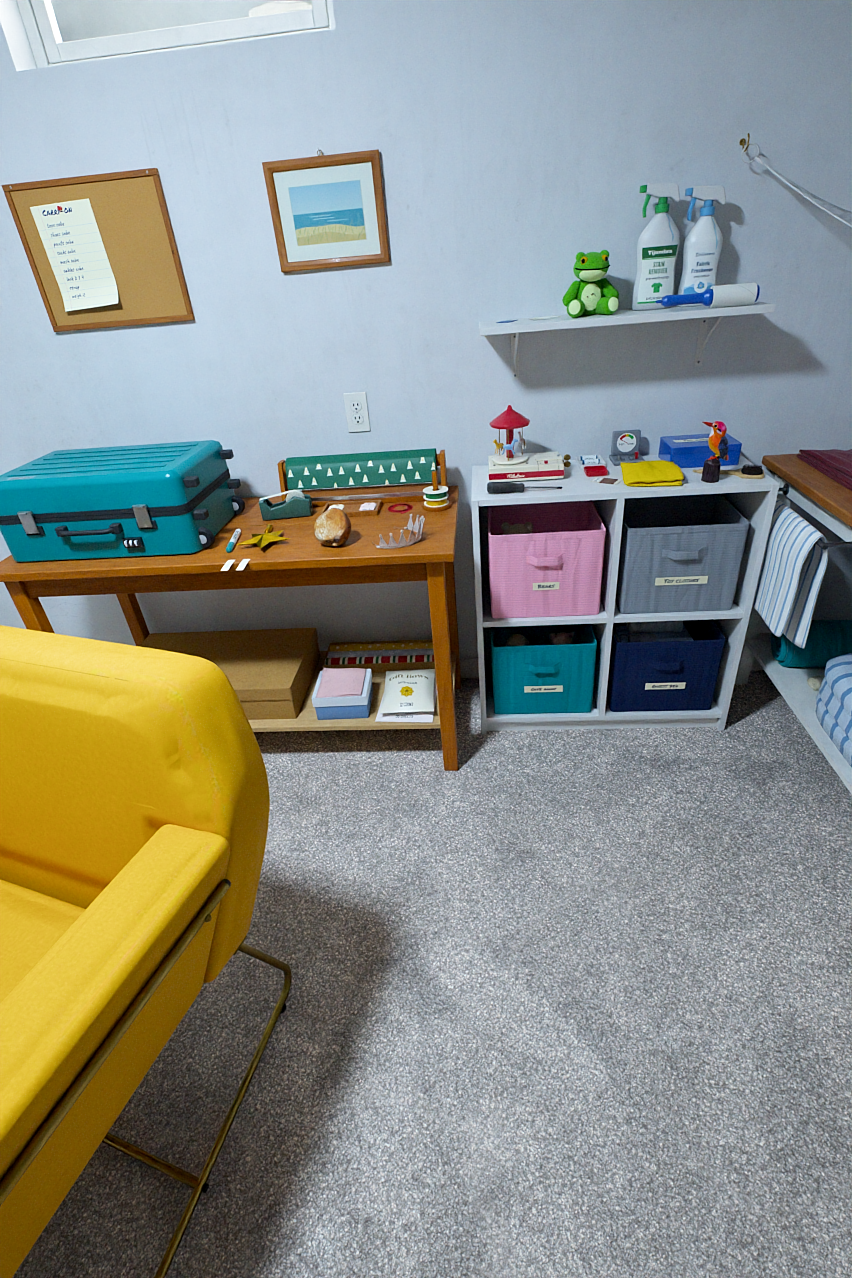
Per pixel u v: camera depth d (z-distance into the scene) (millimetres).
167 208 1630
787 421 1809
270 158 1559
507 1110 1154
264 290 1717
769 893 1490
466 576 2146
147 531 1597
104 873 1083
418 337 1755
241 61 1464
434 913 1516
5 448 2009
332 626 2291
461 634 2273
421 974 1388
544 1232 1006
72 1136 795
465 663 2326
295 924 1520
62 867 1128
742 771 1836
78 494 1555
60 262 1703
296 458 1864
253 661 2033
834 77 1412
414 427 1888
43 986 751
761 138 1477
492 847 1672
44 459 1738
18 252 1707
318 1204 1059
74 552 1644
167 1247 1027
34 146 1578
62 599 2306
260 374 1836
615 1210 1022
